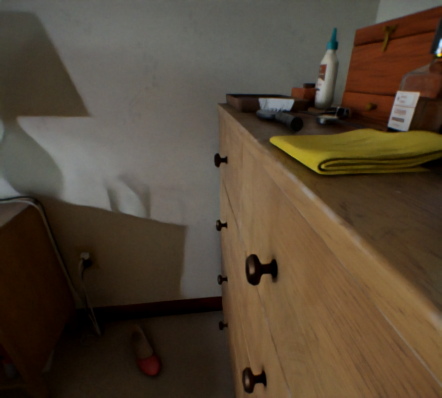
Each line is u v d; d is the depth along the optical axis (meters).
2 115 0.829
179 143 0.946
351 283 0.147
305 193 0.192
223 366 1.103
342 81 0.922
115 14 0.749
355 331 0.146
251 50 0.839
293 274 0.240
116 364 1.101
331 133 0.393
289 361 0.268
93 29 0.759
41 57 0.773
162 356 1.137
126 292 1.238
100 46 0.780
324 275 0.179
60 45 0.766
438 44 0.276
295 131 0.382
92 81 0.819
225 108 0.687
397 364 0.115
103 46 0.781
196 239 1.152
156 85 0.849
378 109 0.480
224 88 0.881
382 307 0.116
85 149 0.911
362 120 0.530
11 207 0.879
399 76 0.427
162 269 1.204
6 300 0.782
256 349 0.445
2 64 0.768
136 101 0.863
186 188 1.032
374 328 0.129
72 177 0.951
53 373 1.064
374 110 0.491
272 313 0.324
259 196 0.353
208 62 0.838
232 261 0.713
